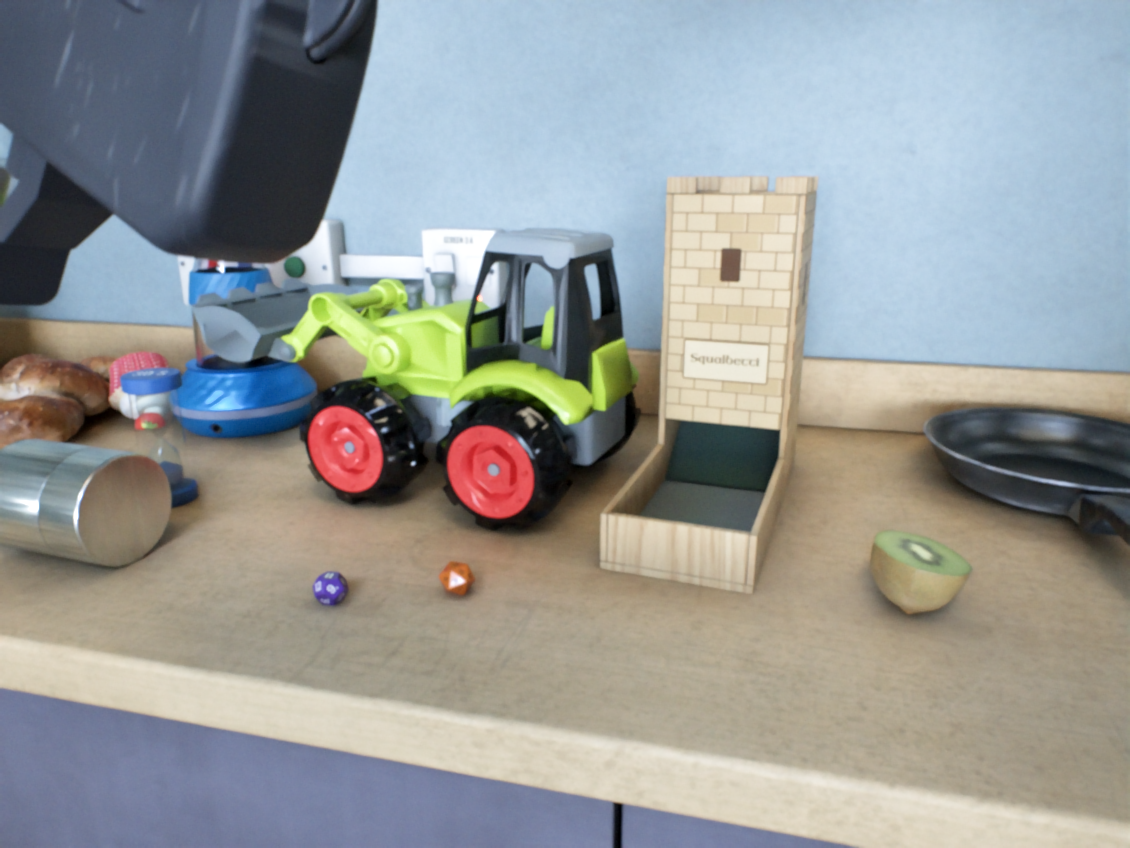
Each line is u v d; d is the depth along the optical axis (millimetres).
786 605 493
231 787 485
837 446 777
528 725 388
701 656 441
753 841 402
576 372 583
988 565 542
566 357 577
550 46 815
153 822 512
